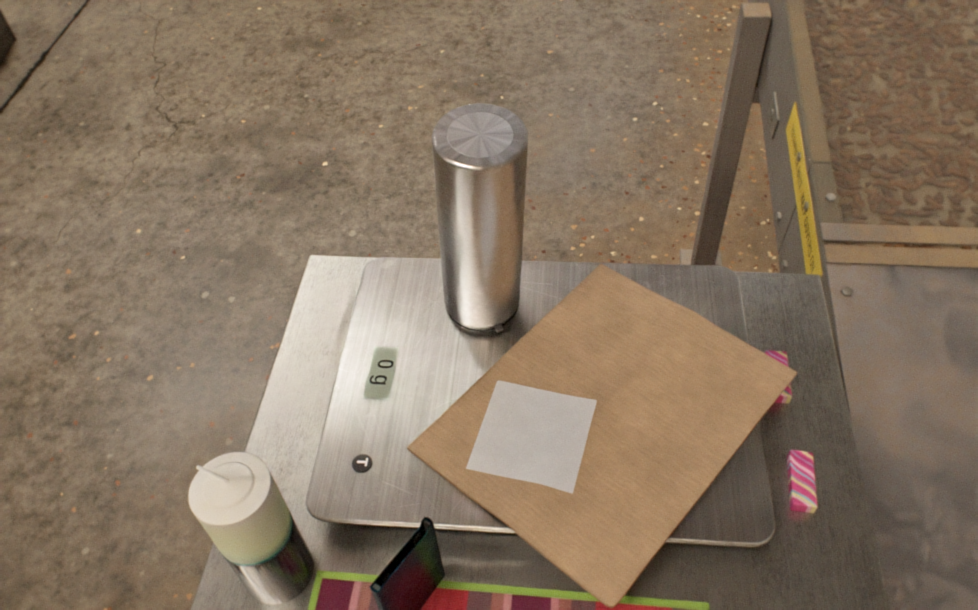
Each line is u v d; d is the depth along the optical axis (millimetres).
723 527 648
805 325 817
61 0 3108
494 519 664
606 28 2760
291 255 2152
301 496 727
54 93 2706
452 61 2688
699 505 662
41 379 1935
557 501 665
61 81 2750
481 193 632
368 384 758
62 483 1749
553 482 674
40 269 2174
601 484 674
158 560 1623
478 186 626
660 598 650
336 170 2365
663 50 2656
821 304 833
